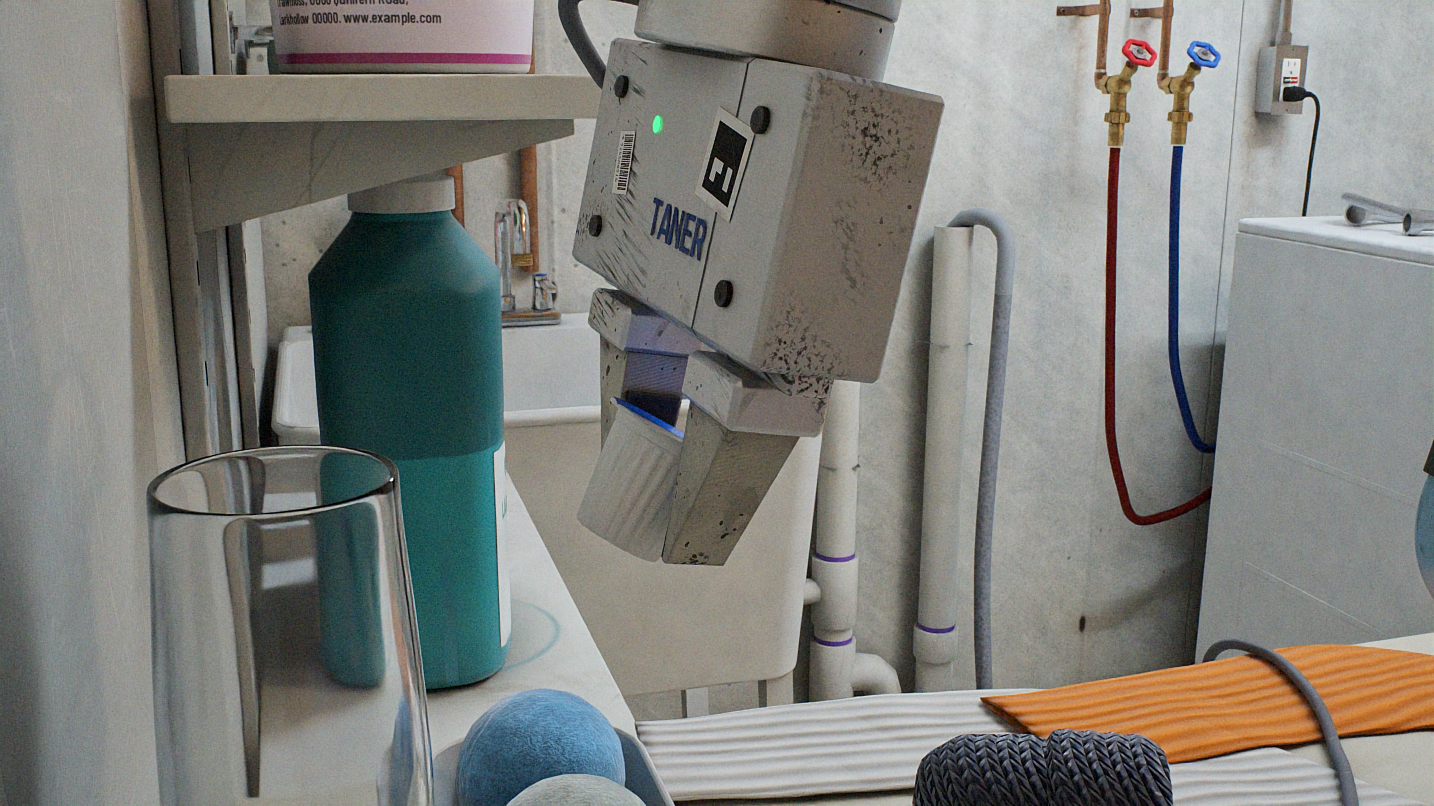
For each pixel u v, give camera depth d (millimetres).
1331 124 2225
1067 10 2040
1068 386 2194
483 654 758
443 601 739
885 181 283
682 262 319
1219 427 2132
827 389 295
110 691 403
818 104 272
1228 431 2111
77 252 397
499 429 750
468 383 717
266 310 1789
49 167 362
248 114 544
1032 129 2070
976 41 2011
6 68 316
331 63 607
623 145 358
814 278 283
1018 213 2096
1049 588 2274
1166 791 467
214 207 641
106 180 462
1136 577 2321
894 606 2194
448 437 719
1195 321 2236
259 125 638
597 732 503
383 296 695
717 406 305
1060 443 2214
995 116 2048
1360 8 2190
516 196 1869
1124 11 2069
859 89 274
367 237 709
